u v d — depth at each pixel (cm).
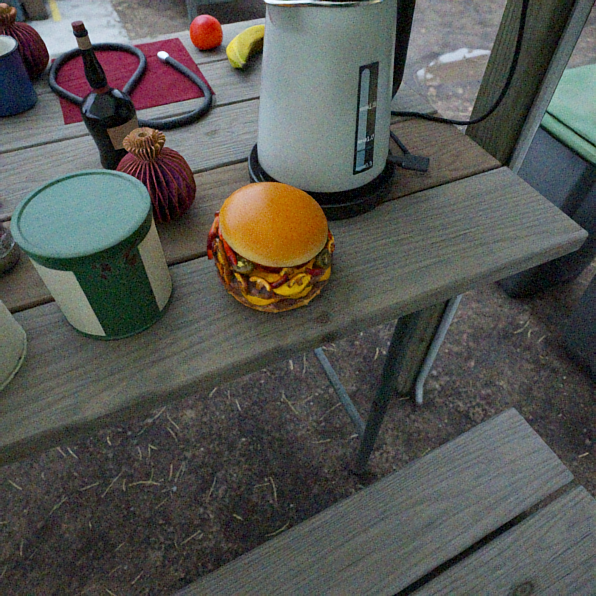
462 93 222.5
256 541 98.9
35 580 94.1
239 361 41.3
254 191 42.1
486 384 123.0
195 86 73.1
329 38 40.5
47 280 37.5
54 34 264.0
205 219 53.2
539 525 60.3
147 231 38.2
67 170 59.2
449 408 118.6
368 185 52.7
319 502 104.0
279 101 46.0
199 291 46.4
